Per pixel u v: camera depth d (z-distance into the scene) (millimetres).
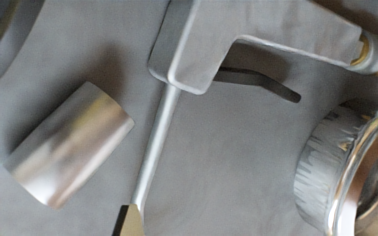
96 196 231
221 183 281
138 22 219
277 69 283
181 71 213
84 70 209
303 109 308
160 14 225
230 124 272
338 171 279
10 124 196
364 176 279
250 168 292
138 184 229
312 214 317
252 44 265
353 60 295
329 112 324
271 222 320
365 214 353
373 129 281
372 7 323
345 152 297
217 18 217
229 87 264
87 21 204
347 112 319
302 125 312
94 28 207
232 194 289
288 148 309
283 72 287
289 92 266
